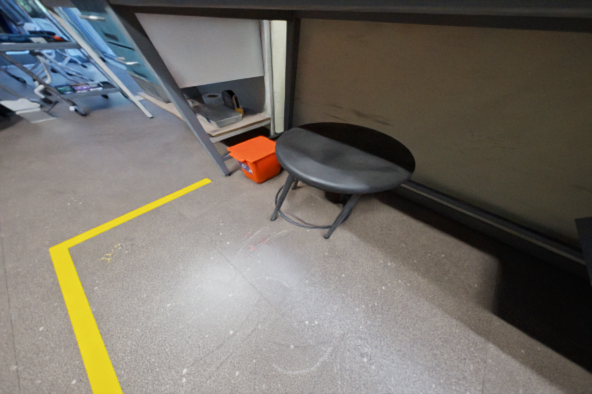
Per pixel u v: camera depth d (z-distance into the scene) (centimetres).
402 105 53.2
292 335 44.4
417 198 77.4
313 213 73.0
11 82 177.3
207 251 59.3
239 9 39.4
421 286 54.2
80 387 36.8
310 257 59.3
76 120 123.9
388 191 84.8
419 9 8.5
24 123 117.4
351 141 31.8
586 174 40.0
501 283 55.9
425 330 46.4
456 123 48.1
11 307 46.0
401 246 63.8
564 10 6.4
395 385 39.0
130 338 42.7
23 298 47.5
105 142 105.0
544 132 39.1
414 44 41.5
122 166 89.6
